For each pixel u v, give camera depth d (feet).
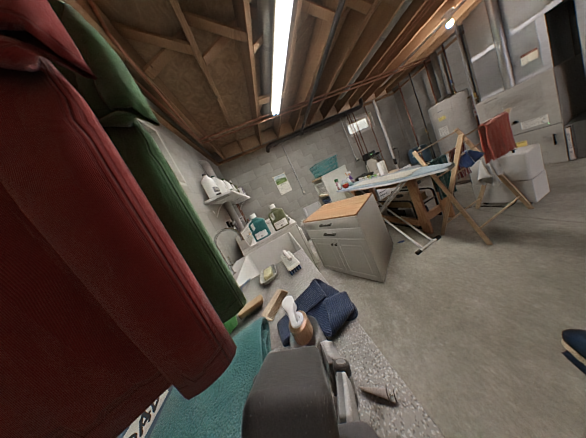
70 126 0.345
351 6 3.644
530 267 2.852
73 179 0.321
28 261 0.343
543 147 5.414
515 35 5.109
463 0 5.205
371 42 4.975
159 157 0.602
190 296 0.406
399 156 11.323
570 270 2.552
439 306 2.949
